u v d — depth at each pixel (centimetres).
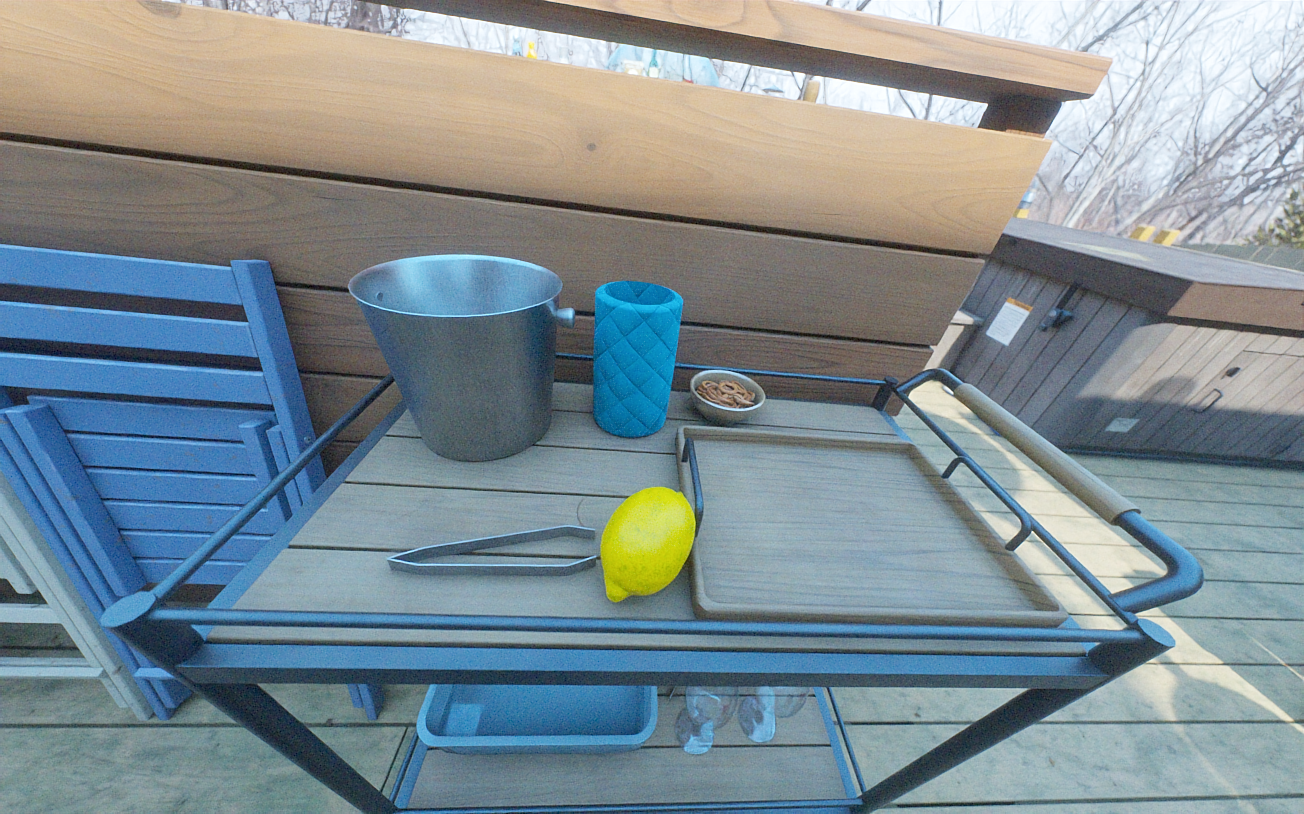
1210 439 204.9
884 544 39.6
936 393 251.7
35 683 84.2
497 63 42.1
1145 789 91.5
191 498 65.2
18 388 62.2
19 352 59.1
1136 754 97.2
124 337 51.9
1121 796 89.9
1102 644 32.6
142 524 66.6
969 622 32.2
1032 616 32.4
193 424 60.2
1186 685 113.0
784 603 33.1
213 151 45.6
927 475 48.6
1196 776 94.8
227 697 29.0
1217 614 134.8
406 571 32.0
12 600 96.5
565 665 28.2
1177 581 30.6
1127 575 144.5
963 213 52.3
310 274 53.9
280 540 33.5
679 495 33.0
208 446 61.7
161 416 59.4
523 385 39.9
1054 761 94.0
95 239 50.5
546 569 32.8
